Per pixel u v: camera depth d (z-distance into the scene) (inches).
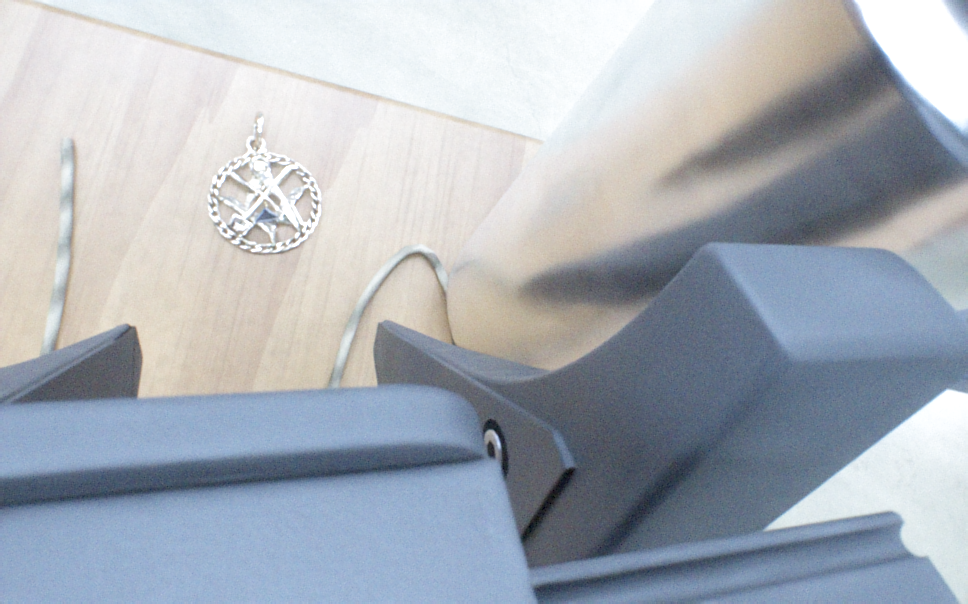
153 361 6.07
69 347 4.03
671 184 2.96
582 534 2.50
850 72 2.04
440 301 7.09
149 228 6.38
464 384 3.59
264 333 6.44
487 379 3.37
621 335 2.18
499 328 5.47
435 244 7.25
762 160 2.47
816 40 2.10
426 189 7.40
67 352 3.87
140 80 6.75
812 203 2.42
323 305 6.70
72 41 6.65
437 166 7.53
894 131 2.03
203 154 6.74
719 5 2.49
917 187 2.10
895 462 51.60
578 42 53.45
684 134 2.78
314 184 6.97
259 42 44.87
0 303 5.82
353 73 46.42
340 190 7.09
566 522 2.62
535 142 8.04
